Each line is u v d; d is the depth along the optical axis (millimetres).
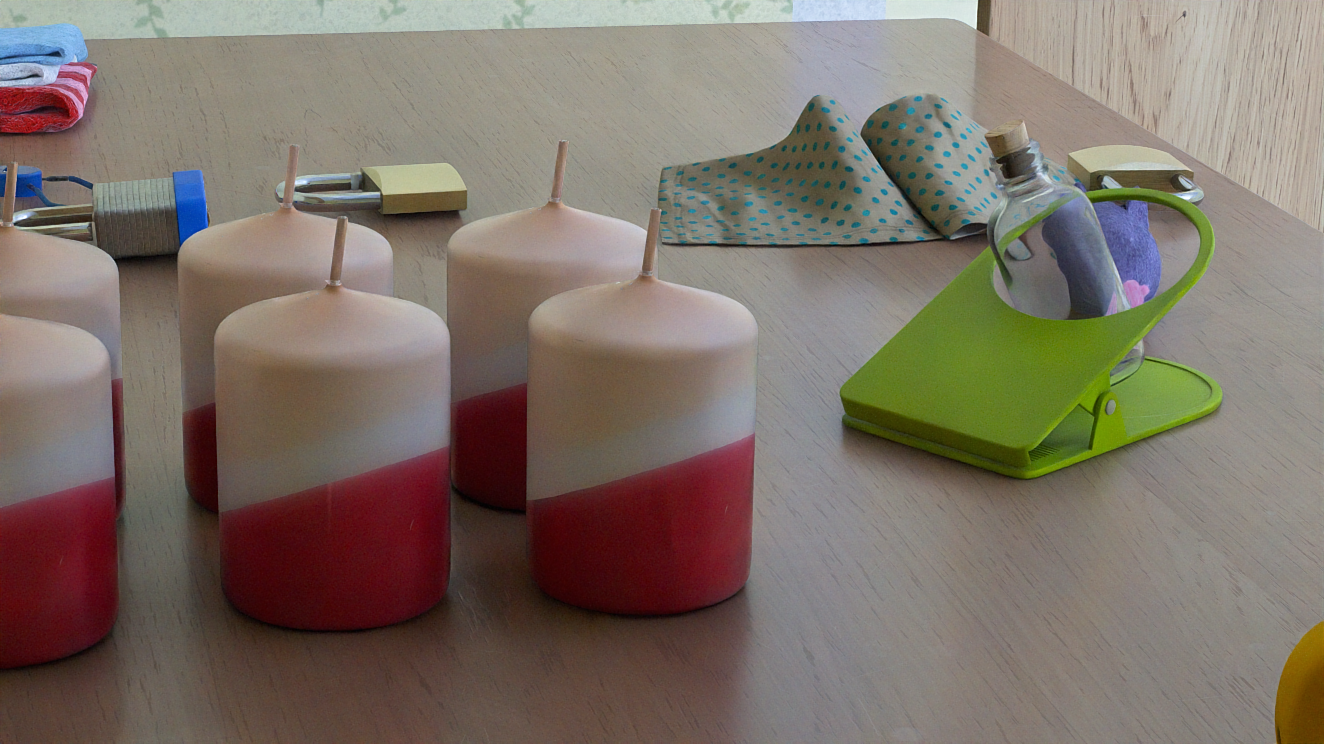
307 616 894
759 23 1826
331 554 888
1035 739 835
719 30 1802
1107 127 1571
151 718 837
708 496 908
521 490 995
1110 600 935
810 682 870
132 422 1082
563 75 1670
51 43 1532
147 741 822
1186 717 851
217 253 970
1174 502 1022
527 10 1841
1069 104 1622
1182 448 1076
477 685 863
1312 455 1071
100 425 868
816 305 1242
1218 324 1227
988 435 1046
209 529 980
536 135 1529
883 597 934
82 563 870
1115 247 1219
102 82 1630
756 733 835
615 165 1470
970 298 1114
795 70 1695
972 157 1384
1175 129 1971
